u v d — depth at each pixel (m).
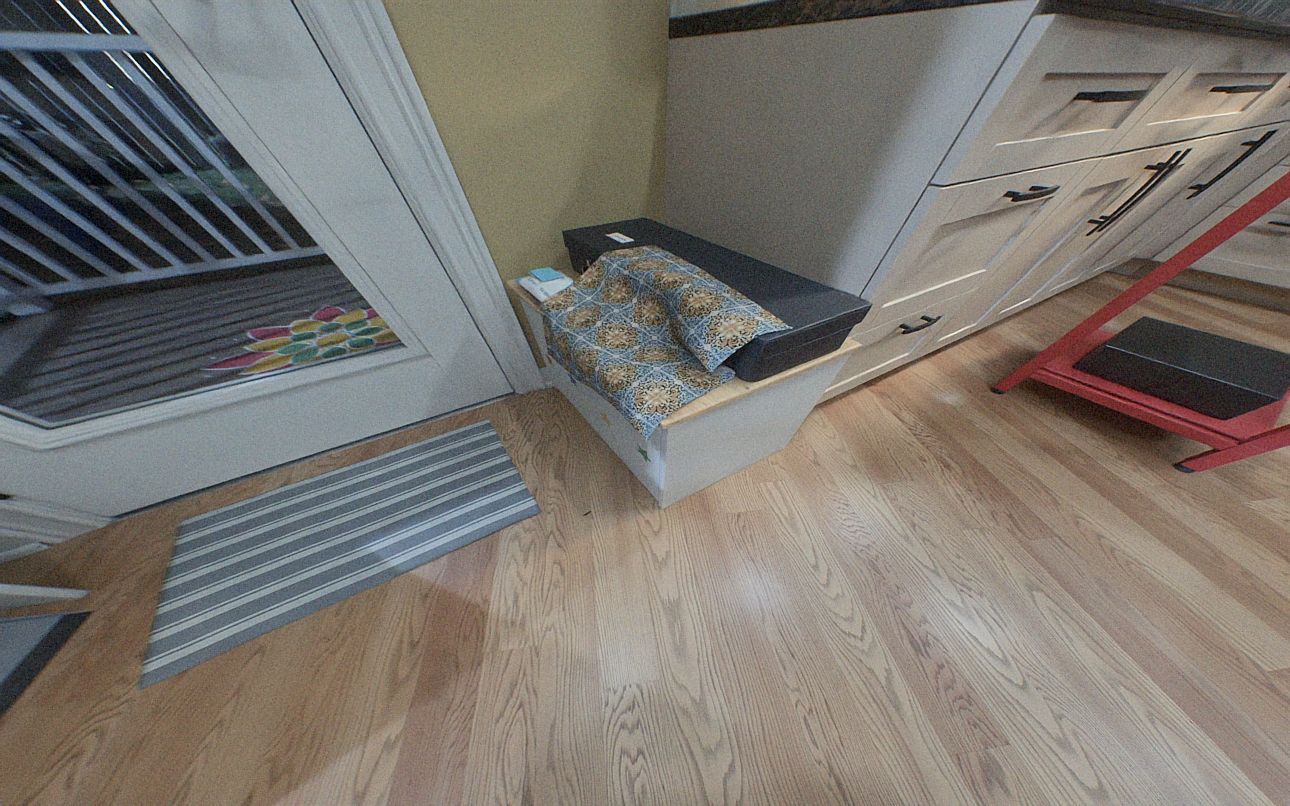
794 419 0.785
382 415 0.952
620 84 0.652
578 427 1.020
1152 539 0.764
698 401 0.500
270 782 0.506
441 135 0.587
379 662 0.610
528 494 0.853
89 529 0.790
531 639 0.634
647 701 0.569
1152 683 0.583
